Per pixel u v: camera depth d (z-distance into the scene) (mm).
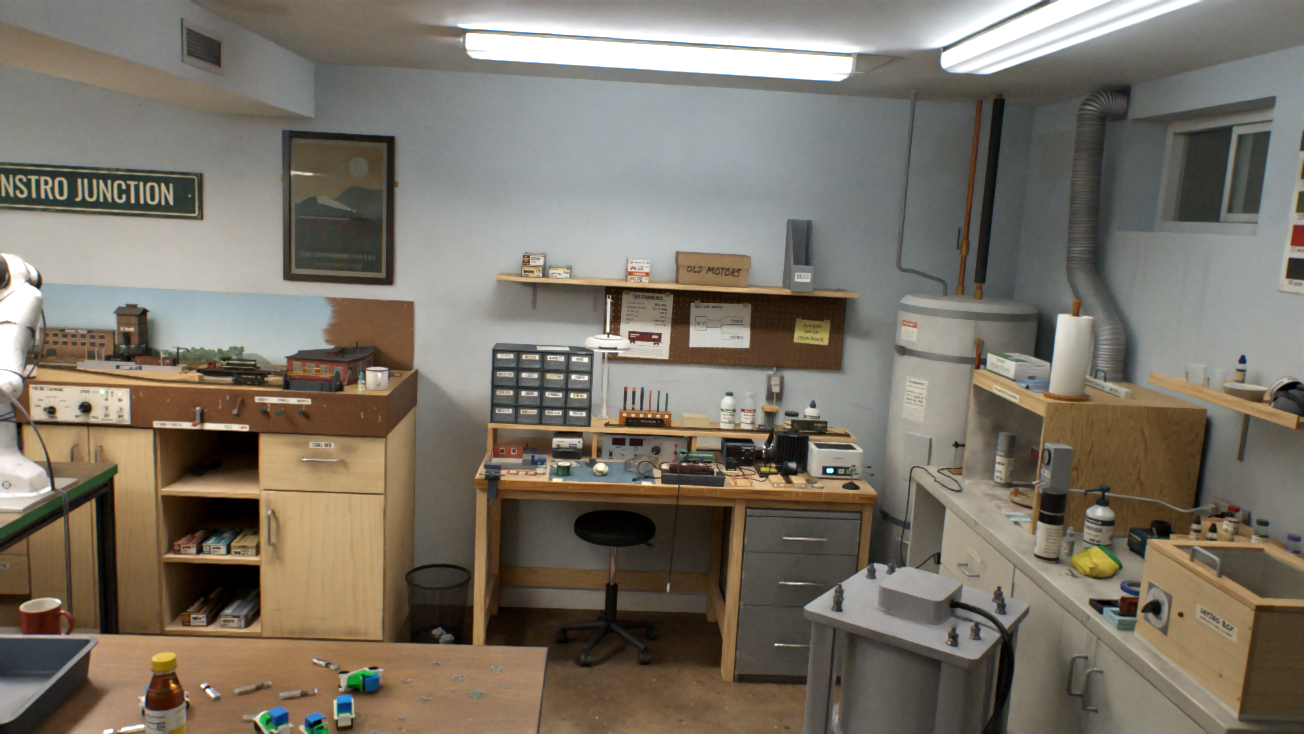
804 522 3744
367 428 3671
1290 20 2327
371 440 3696
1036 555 2714
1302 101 2598
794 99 4164
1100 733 2281
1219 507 2821
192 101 3579
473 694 2133
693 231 4232
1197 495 2970
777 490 3709
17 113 4022
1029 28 2334
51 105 4024
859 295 4312
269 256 4163
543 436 4345
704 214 4223
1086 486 2919
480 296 4233
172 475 3803
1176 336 3114
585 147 4154
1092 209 3519
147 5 2563
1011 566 2797
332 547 3755
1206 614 1972
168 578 3809
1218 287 2914
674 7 2559
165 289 4154
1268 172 2718
